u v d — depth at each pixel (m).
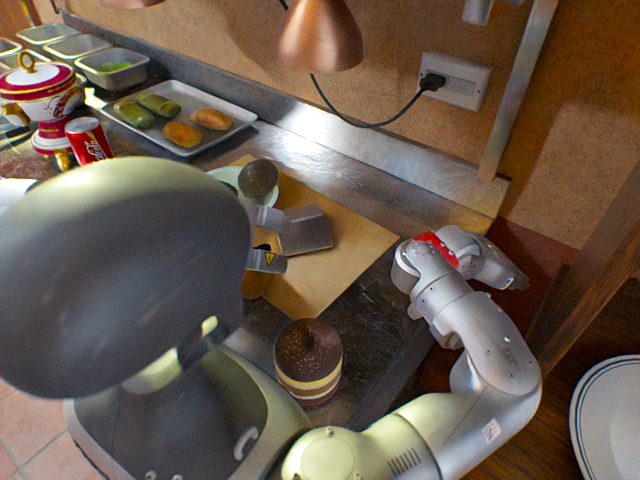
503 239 0.813
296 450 0.292
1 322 0.160
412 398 1.261
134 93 1.099
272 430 0.300
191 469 0.271
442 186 0.813
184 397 0.275
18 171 0.877
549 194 0.704
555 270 0.778
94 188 0.185
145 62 1.153
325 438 0.297
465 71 0.653
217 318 0.251
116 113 1.062
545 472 0.501
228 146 0.957
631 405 0.557
